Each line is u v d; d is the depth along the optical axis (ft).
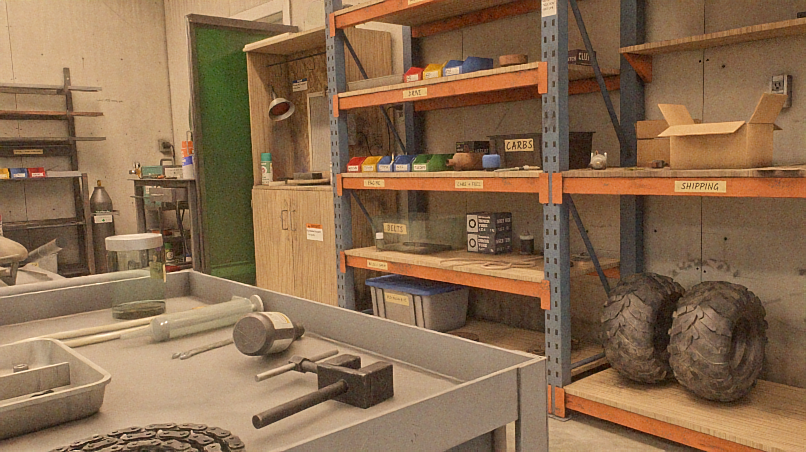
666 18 8.505
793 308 7.708
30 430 1.773
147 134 19.744
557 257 7.762
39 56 17.835
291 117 14.407
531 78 7.842
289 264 13.102
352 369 1.888
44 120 17.984
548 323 7.947
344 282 11.000
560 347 7.850
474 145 10.162
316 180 12.762
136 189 16.008
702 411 7.044
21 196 17.729
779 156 7.670
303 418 1.804
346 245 10.978
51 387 2.082
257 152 13.954
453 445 1.620
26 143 17.588
